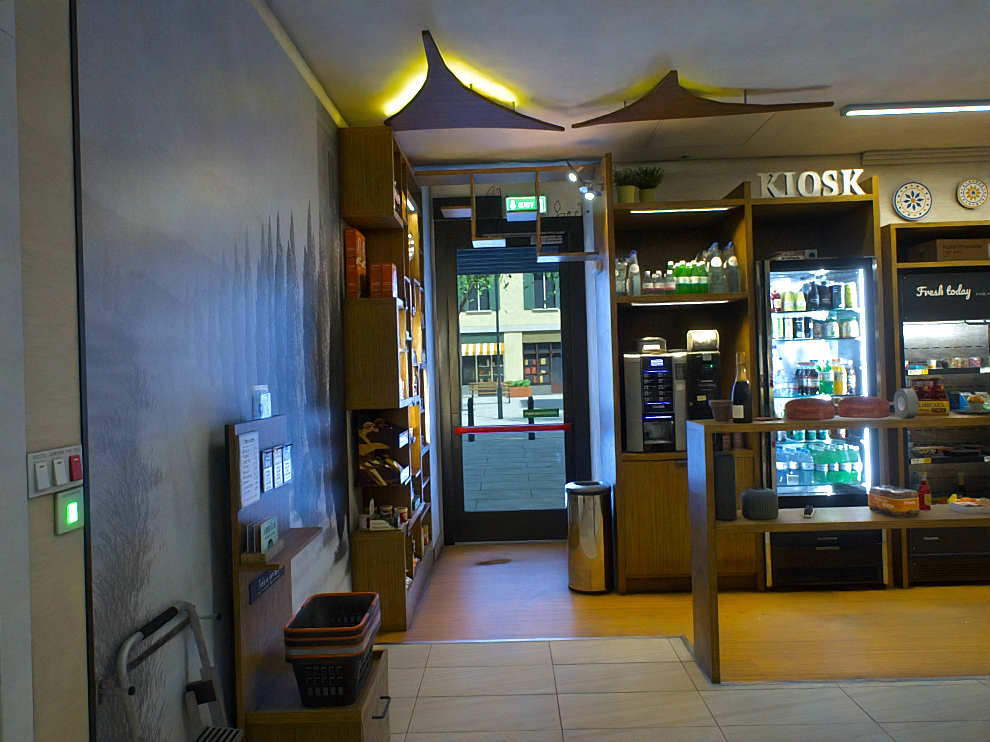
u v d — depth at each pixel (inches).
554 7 115.38
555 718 115.43
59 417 57.09
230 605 84.71
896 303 174.64
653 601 170.51
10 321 51.14
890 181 203.84
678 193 204.95
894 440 176.02
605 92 152.08
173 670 74.55
